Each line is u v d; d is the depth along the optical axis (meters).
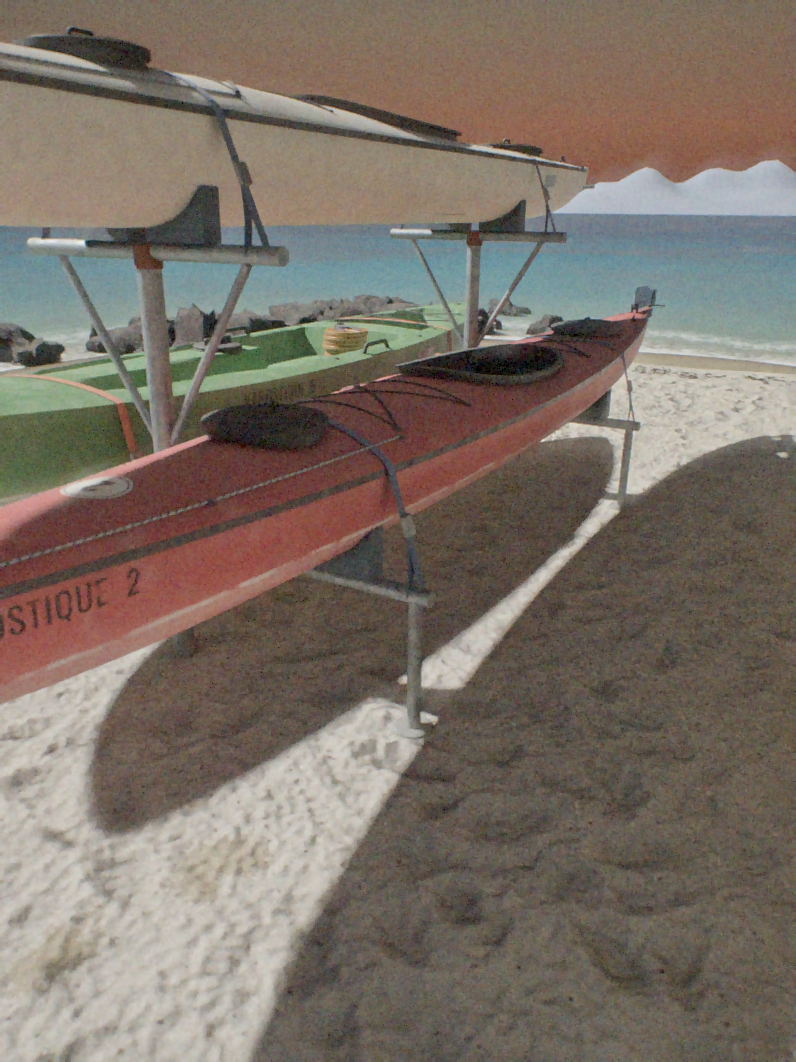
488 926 1.477
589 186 4.659
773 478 4.002
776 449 4.497
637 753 1.954
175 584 1.411
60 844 1.657
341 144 2.130
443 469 2.053
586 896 1.544
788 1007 1.332
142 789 1.816
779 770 1.900
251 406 1.869
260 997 1.340
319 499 1.659
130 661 2.329
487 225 3.462
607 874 1.596
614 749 1.968
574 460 4.260
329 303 12.276
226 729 2.029
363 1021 1.302
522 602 2.705
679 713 2.113
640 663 2.345
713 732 2.037
